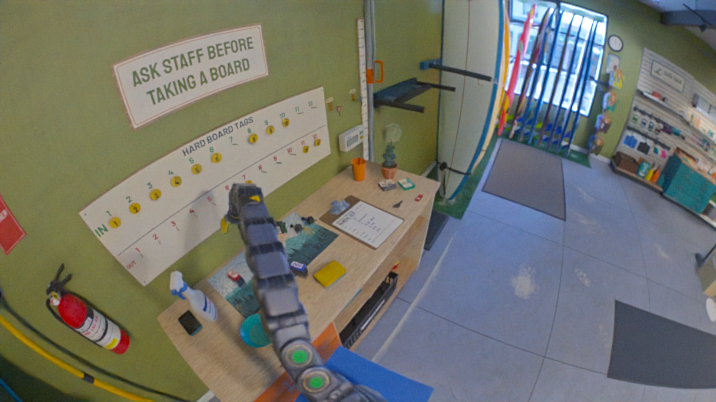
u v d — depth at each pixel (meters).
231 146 0.824
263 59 0.787
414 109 1.326
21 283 0.244
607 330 1.158
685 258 1.297
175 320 0.732
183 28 0.515
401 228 1.099
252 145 0.899
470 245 2.079
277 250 0.387
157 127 0.588
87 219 0.455
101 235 0.502
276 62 0.845
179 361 0.857
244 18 0.654
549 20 2.301
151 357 0.715
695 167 1.531
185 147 0.679
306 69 0.978
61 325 0.363
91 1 0.245
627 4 1.425
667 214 1.957
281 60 0.859
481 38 1.566
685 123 1.615
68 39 0.250
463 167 2.266
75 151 0.391
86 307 0.427
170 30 0.487
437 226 2.215
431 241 2.082
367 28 1.130
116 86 0.430
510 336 1.372
